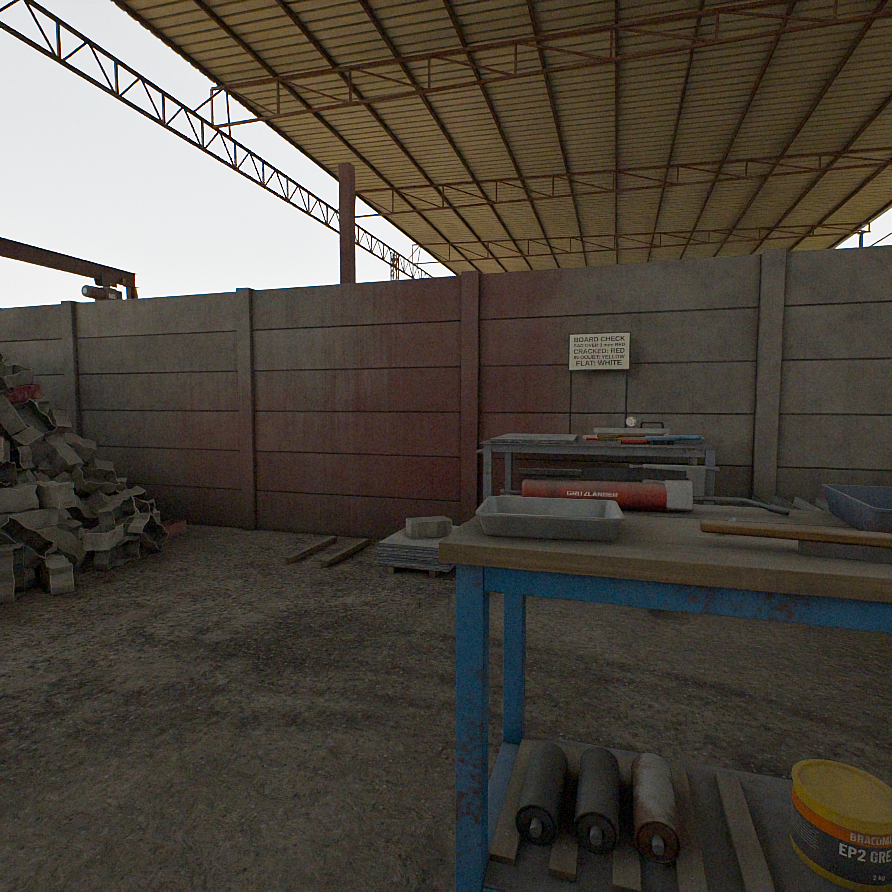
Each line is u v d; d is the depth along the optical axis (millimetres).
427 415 3963
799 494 3293
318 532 4297
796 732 1713
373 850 1259
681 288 3415
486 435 3845
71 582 2983
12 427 3644
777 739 1677
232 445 4484
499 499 1033
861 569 715
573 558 793
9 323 5130
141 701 1888
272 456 4376
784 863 934
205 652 2260
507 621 1258
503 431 3808
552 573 823
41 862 1226
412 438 4010
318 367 4200
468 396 3828
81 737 1684
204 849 1262
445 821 1347
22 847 1267
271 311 4288
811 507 2860
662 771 1059
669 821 934
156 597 2900
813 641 2369
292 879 1182
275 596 2916
